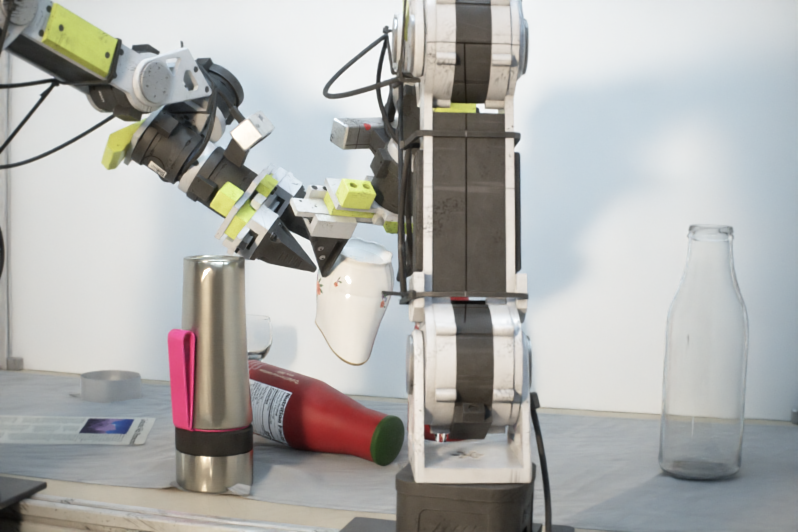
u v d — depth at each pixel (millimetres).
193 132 1278
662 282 1592
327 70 1684
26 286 1831
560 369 1635
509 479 824
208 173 1257
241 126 1231
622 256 1602
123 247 1783
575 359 1628
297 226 1327
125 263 1784
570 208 1615
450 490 819
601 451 1395
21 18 1059
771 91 1537
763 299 1560
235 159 1272
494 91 877
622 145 1591
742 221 1559
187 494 1189
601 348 1619
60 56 1127
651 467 1321
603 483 1255
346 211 1214
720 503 1178
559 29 1600
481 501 814
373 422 1304
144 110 1208
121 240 1783
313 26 1684
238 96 1324
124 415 1536
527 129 1621
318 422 1327
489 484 823
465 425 836
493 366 827
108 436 1416
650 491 1224
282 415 1344
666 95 1571
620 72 1584
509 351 829
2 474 1233
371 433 1297
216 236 1234
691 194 1573
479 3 863
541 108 1614
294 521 1111
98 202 1788
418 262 869
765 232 1553
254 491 1205
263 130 1253
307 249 1711
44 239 1816
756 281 1560
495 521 814
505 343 831
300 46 1691
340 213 1213
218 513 1129
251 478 1219
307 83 1693
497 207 875
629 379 1612
